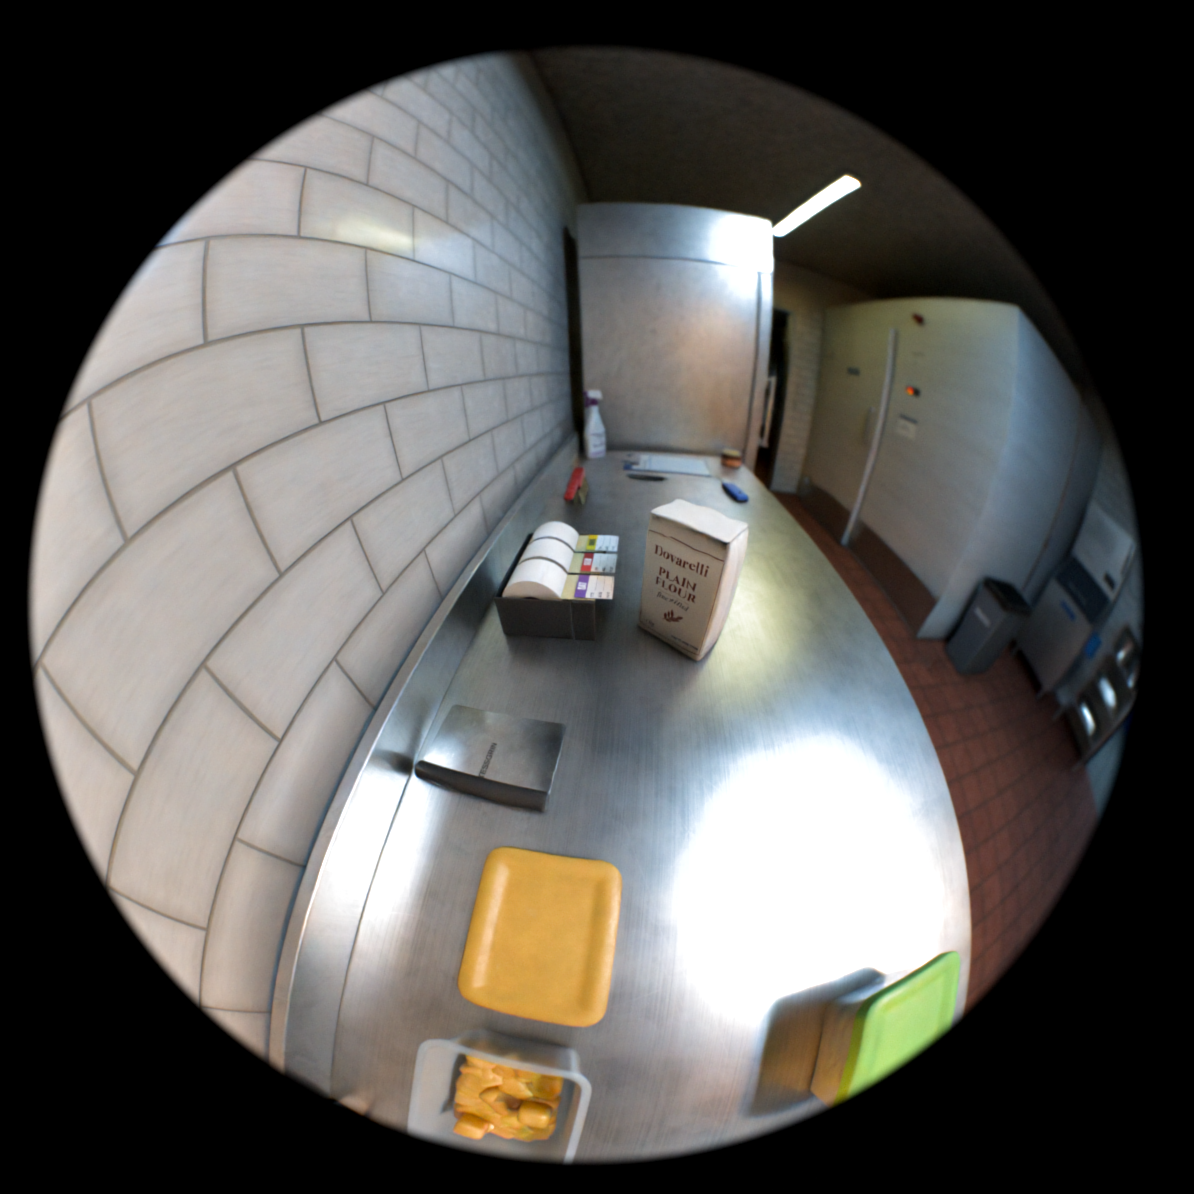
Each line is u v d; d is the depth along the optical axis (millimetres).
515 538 634
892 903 135
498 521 662
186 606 103
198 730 103
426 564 417
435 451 401
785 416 2742
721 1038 84
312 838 186
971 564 1038
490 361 509
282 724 185
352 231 120
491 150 189
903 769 250
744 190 725
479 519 571
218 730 121
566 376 1160
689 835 254
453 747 327
